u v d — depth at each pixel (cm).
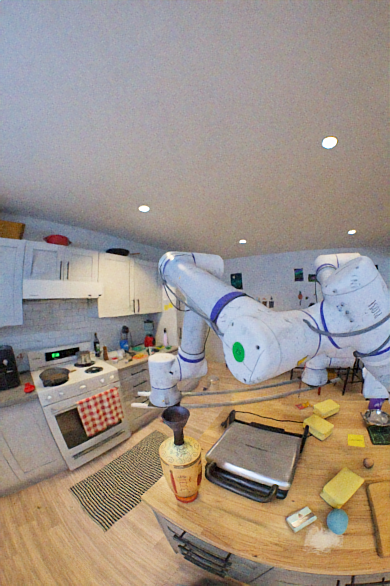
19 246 89.1
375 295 15.6
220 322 28.3
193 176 105.8
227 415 78.4
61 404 92.8
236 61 24.1
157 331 250.0
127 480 89.7
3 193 65.6
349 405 62.7
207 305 32.9
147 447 134.1
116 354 183.5
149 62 23.6
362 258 17.5
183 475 28.1
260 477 31.5
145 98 41.0
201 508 28.2
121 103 40.9
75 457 87.1
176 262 58.6
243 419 73.5
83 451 96.3
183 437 36.7
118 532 42.2
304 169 86.0
